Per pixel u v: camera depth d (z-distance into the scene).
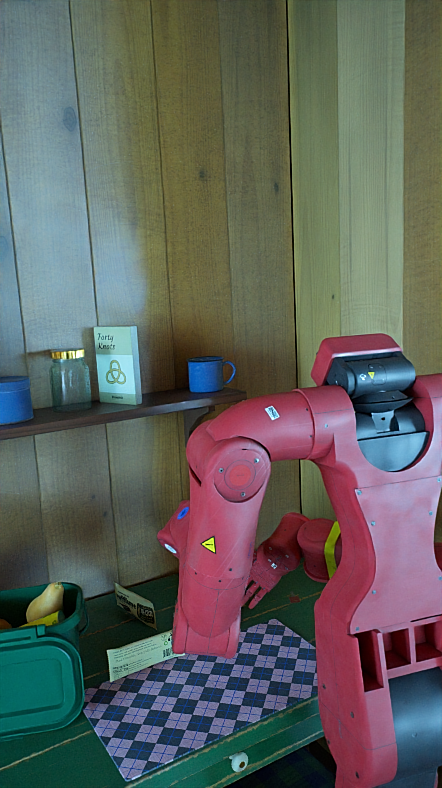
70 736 1.114
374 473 0.908
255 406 0.878
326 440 0.888
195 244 1.633
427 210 1.382
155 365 1.618
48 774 1.033
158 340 1.614
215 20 1.587
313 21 1.606
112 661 1.246
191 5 1.552
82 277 1.497
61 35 1.410
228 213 1.672
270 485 1.848
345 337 0.980
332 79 1.574
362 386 0.923
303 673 1.246
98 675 1.279
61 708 1.121
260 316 1.760
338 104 1.568
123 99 1.495
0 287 1.408
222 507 0.857
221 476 0.851
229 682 1.230
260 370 1.782
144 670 1.282
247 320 1.740
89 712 1.168
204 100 1.598
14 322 1.432
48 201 1.437
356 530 0.939
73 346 1.506
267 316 1.771
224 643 0.933
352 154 1.549
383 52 1.431
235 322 1.722
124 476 1.612
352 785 1.020
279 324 1.795
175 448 1.676
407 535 0.927
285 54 1.698
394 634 0.970
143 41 1.502
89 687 1.243
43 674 1.117
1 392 1.310
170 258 1.603
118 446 1.594
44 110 1.410
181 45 1.551
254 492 0.874
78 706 1.139
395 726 0.905
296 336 1.855
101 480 1.583
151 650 1.279
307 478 1.870
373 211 1.514
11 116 1.378
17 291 1.427
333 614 0.942
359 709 0.895
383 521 0.915
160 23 1.518
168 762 1.041
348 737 0.937
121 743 1.086
